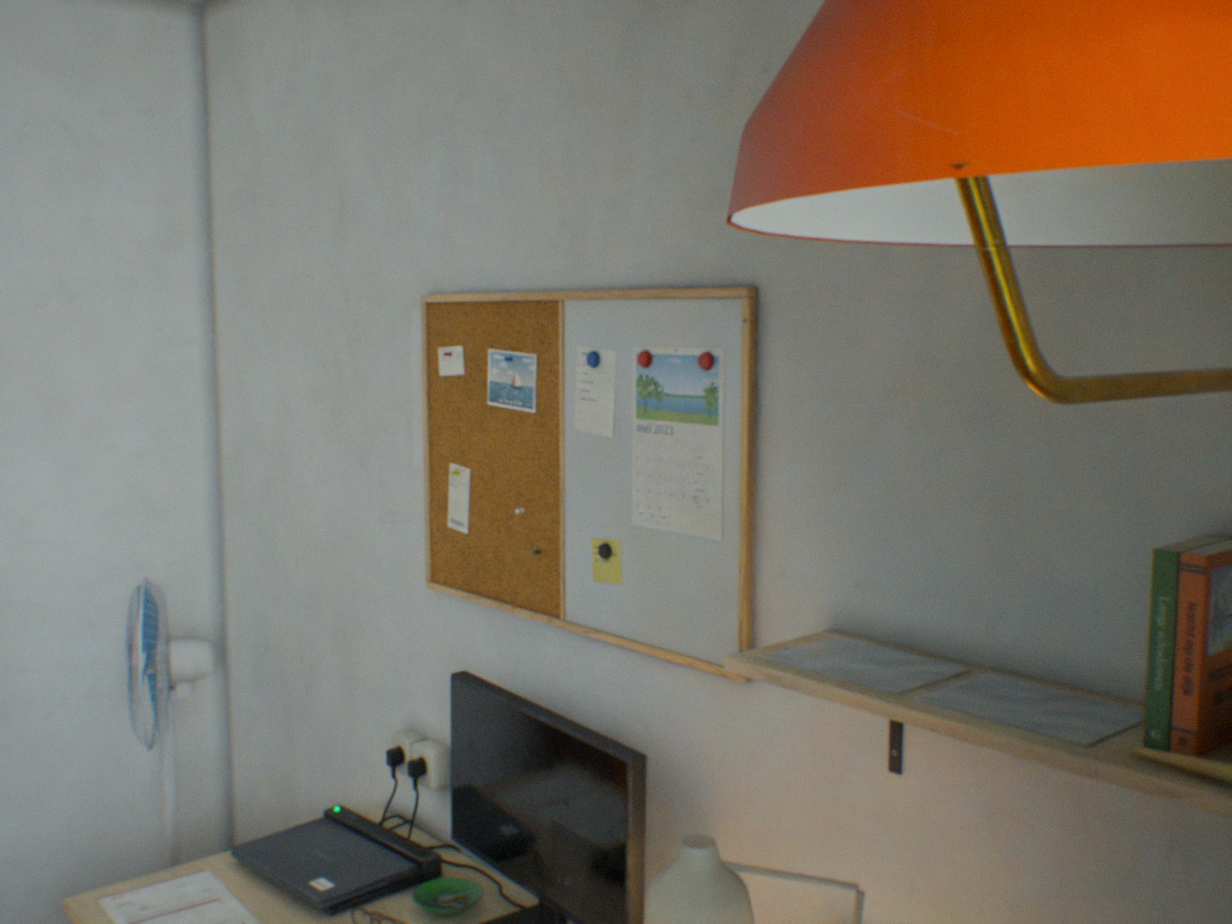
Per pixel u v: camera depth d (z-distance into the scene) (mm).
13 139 2977
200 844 3442
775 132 386
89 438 3153
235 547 3335
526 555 2333
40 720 3135
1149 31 284
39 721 3134
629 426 2088
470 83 2373
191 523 3345
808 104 365
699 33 1915
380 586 2773
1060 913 1564
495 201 2342
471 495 2455
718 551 1952
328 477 2915
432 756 2581
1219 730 1308
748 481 1890
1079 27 295
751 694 1939
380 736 2824
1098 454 1480
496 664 2456
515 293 2287
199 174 3276
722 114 1892
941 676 1572
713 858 1570
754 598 1919
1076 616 1517
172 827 3107
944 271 1620
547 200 2225
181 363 3289
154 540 3284
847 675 1576
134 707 3066
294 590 3092
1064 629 1530
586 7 2107
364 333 2741
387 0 2569
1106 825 1508
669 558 2038
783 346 1836
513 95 2276
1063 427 1511
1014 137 303
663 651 2058
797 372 1819
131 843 3315
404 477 2661
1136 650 1463
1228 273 1352
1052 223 618
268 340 3095
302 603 3065
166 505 3296
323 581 2974
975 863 1653
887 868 1764
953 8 328
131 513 3238
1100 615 1494
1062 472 1517
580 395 2177
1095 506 1488
